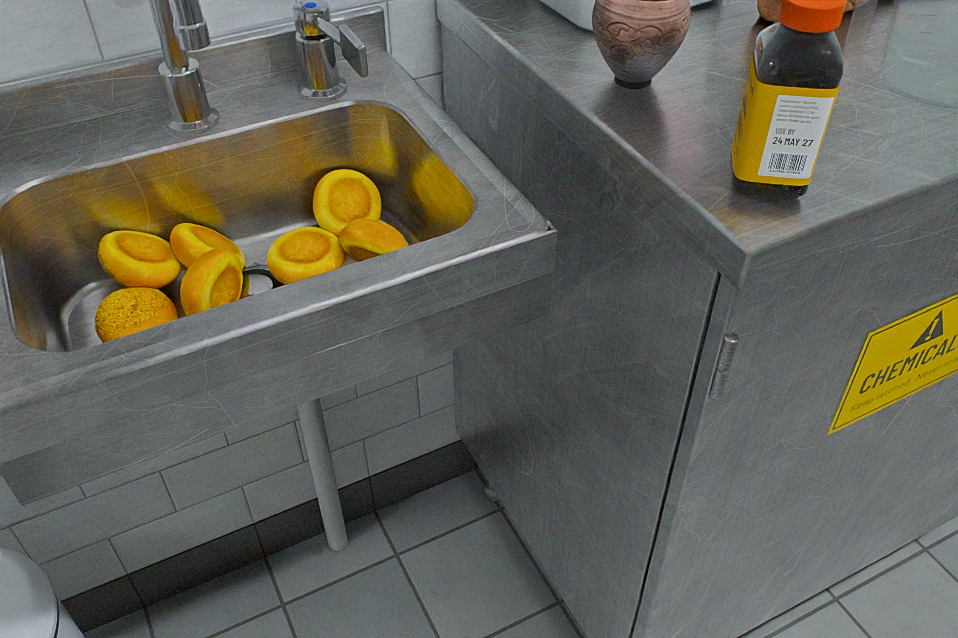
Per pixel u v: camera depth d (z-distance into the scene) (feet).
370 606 4.592
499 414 4.079
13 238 2.533
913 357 2.896
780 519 3.270
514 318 2.542
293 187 2.972
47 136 2.751
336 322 2.215
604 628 3.729
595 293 2.806
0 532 3.817
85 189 2.654
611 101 2.504
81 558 4.154
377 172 3.047
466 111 3.277
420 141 2.764
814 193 2.165
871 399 2.953
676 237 2.288
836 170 2.238
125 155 2.667
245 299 2.180
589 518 3.478
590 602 3.783
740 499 2.972
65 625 3.443
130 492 4.032
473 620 4.529
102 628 4.516
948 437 3.578
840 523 3.625
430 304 2.333
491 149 3.182
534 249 2.387
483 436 4.422
